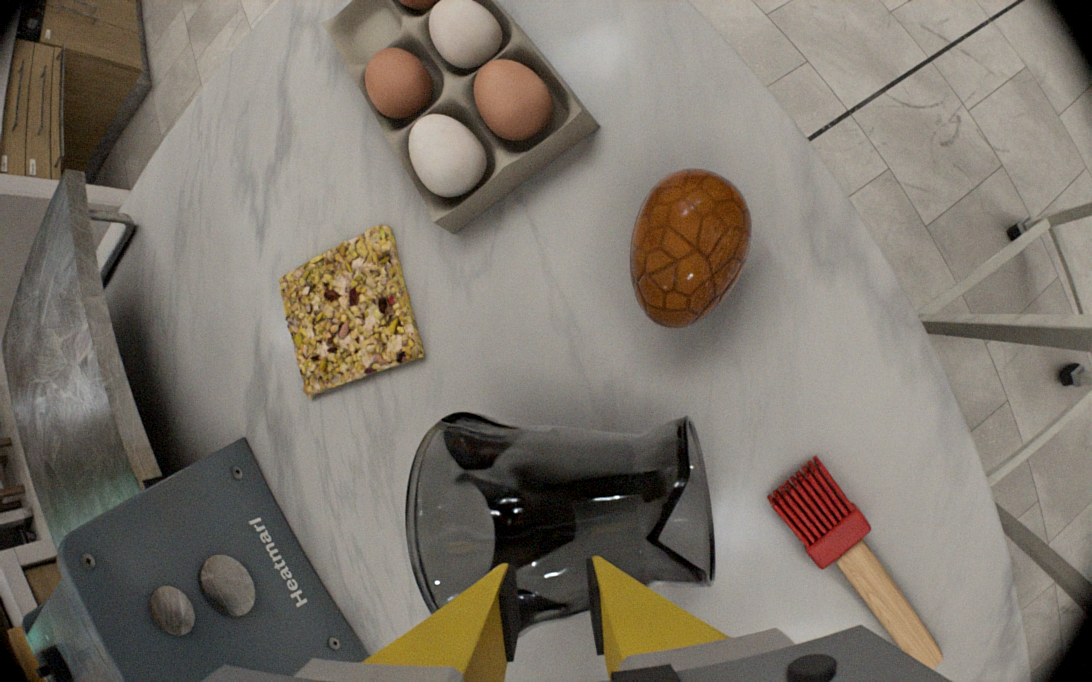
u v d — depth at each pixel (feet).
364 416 1.293
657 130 1.048
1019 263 2.939
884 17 3.167
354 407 1.301
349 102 1.284
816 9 3.360
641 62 1.049
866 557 0.893
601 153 1.087
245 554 1.207
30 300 1.374
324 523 1.357
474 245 1.183
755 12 3.528
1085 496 2.661
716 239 0.842
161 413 1.599
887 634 0.909
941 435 0.880
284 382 1.377
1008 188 2.930
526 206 1.142
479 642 0.326
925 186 3.200
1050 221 2.310
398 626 1.300
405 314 1.214
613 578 0.450
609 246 1.091
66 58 4.315
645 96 1.051
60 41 4.104
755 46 3.556
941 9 2.962
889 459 0.920
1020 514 2.939
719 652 0.233
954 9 2.913
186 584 0.999
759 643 0.232
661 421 1.071
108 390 1.145
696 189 0.851
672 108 1.035
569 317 1.122
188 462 1.555
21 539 8.177
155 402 1.610
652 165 1.055
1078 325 0.959
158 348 1.588
